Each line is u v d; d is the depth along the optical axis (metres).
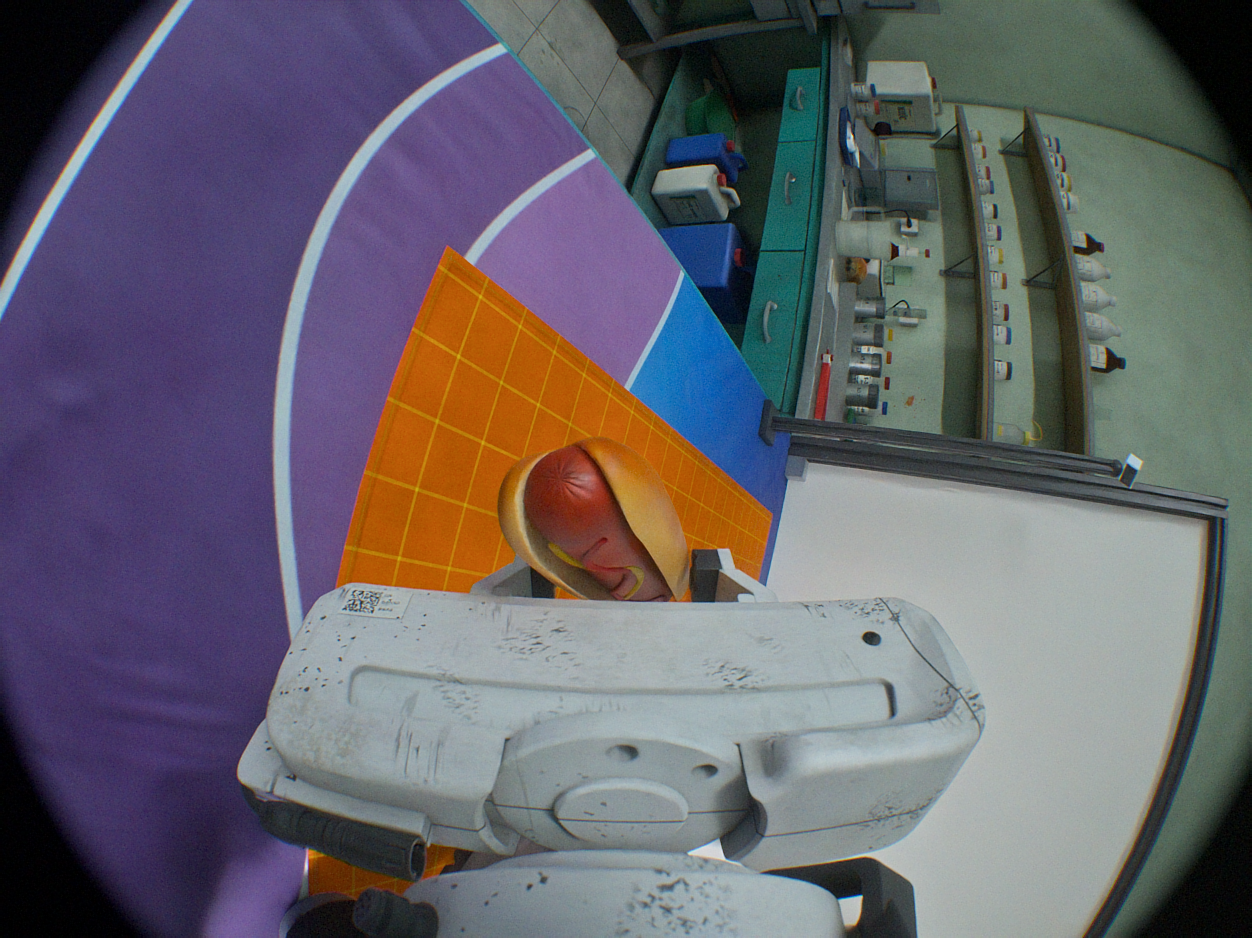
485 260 0.316
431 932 0.052
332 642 0.131
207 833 0.164
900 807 0.103
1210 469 1.040
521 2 1.226
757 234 2.143
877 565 0.916
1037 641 0.734
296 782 0.099
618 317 0.455
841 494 0.982
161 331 0.153
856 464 0.954
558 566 0.159
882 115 1.855
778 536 1.018
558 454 0.129
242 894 0.171
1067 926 0.468
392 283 0.260
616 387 0.466
